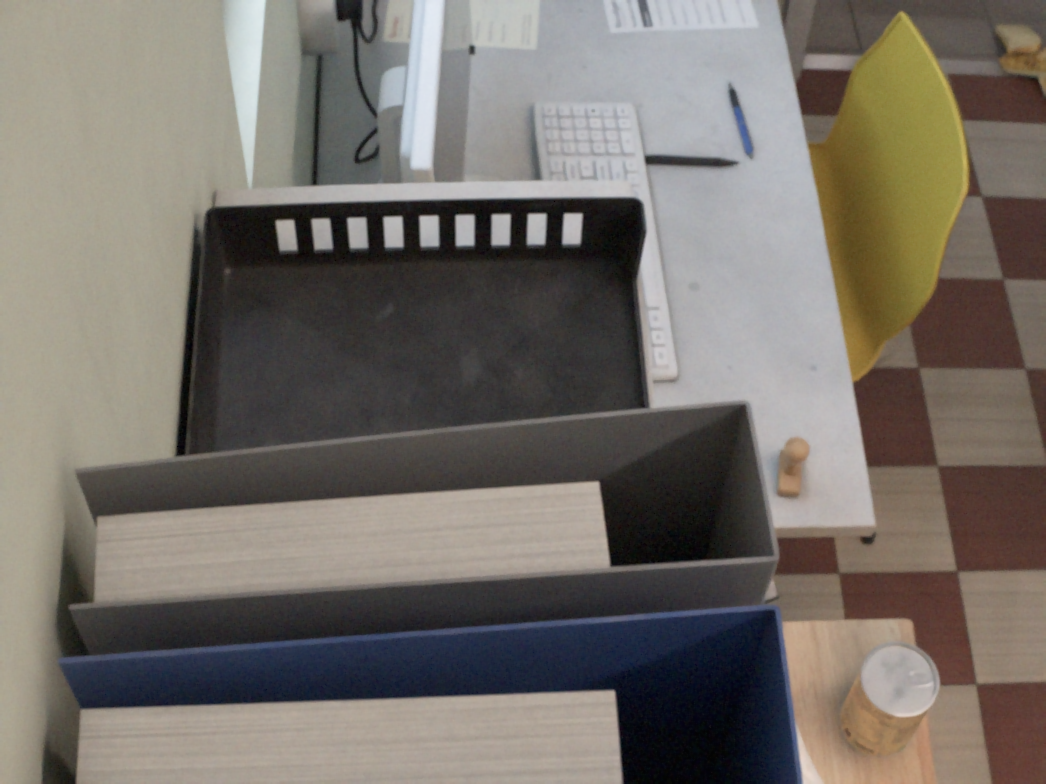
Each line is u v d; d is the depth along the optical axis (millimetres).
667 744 763
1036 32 3210
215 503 713
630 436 703
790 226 2017
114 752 635
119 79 810
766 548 671
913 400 2784
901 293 2198
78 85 715
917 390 2793
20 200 617
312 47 1919
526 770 630
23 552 624
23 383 625
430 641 647
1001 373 2810
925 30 3204
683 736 756
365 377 1077
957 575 2631
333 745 635
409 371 1079
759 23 2186
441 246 1105
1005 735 2500
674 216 2024
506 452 704
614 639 659
